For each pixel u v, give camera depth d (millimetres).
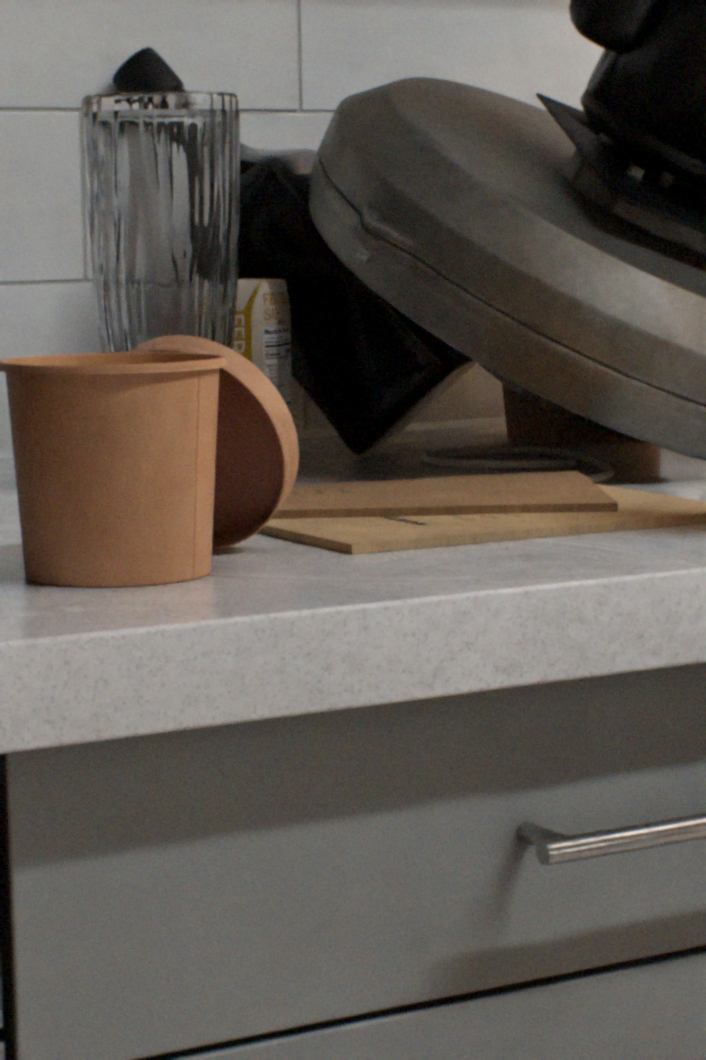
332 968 962
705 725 1044
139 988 921
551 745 1005
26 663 853
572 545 1072
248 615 897
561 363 1275
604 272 1272
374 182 1326
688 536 1095
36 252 1510
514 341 1278
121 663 871
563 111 1450
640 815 1031
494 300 1278
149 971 922
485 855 994
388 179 1318
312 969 958
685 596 994
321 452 1513
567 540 1088
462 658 943
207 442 986
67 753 897
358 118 1380
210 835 930
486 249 1276
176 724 884
